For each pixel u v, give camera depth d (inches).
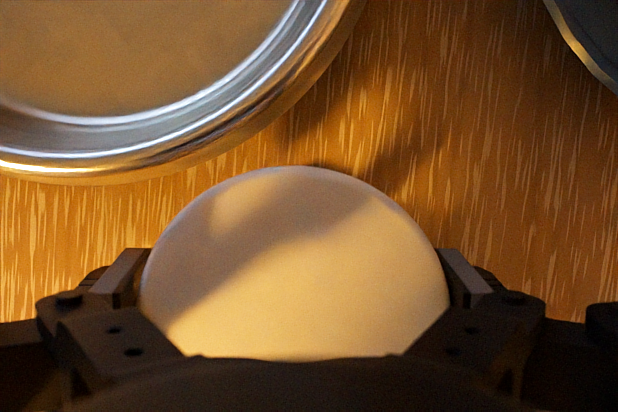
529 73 7.94
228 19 6.87
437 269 5.71
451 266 6.13
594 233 8.17
